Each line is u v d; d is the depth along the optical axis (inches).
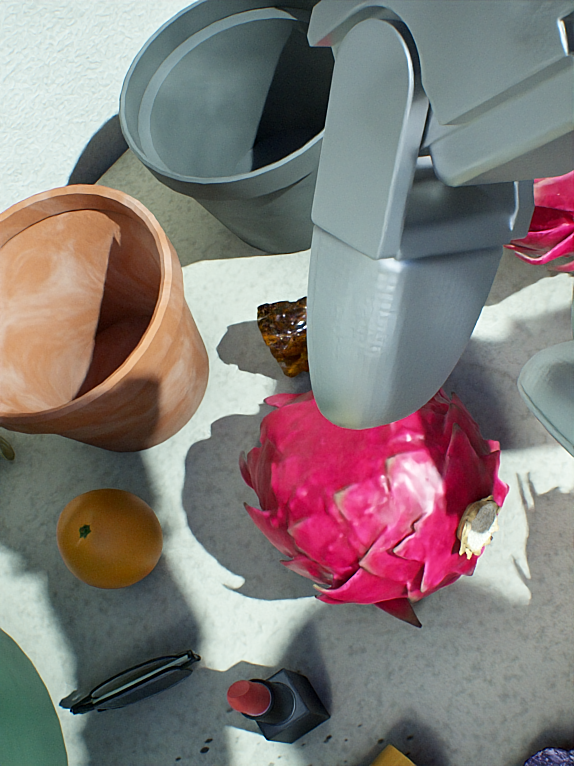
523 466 17.22
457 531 14.16
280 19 18.87
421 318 4.75
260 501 15.68
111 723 17.53
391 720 16.15
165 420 18.58
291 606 17.44
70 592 18.82
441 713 15.96
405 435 14.02
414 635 16.60
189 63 19.37
